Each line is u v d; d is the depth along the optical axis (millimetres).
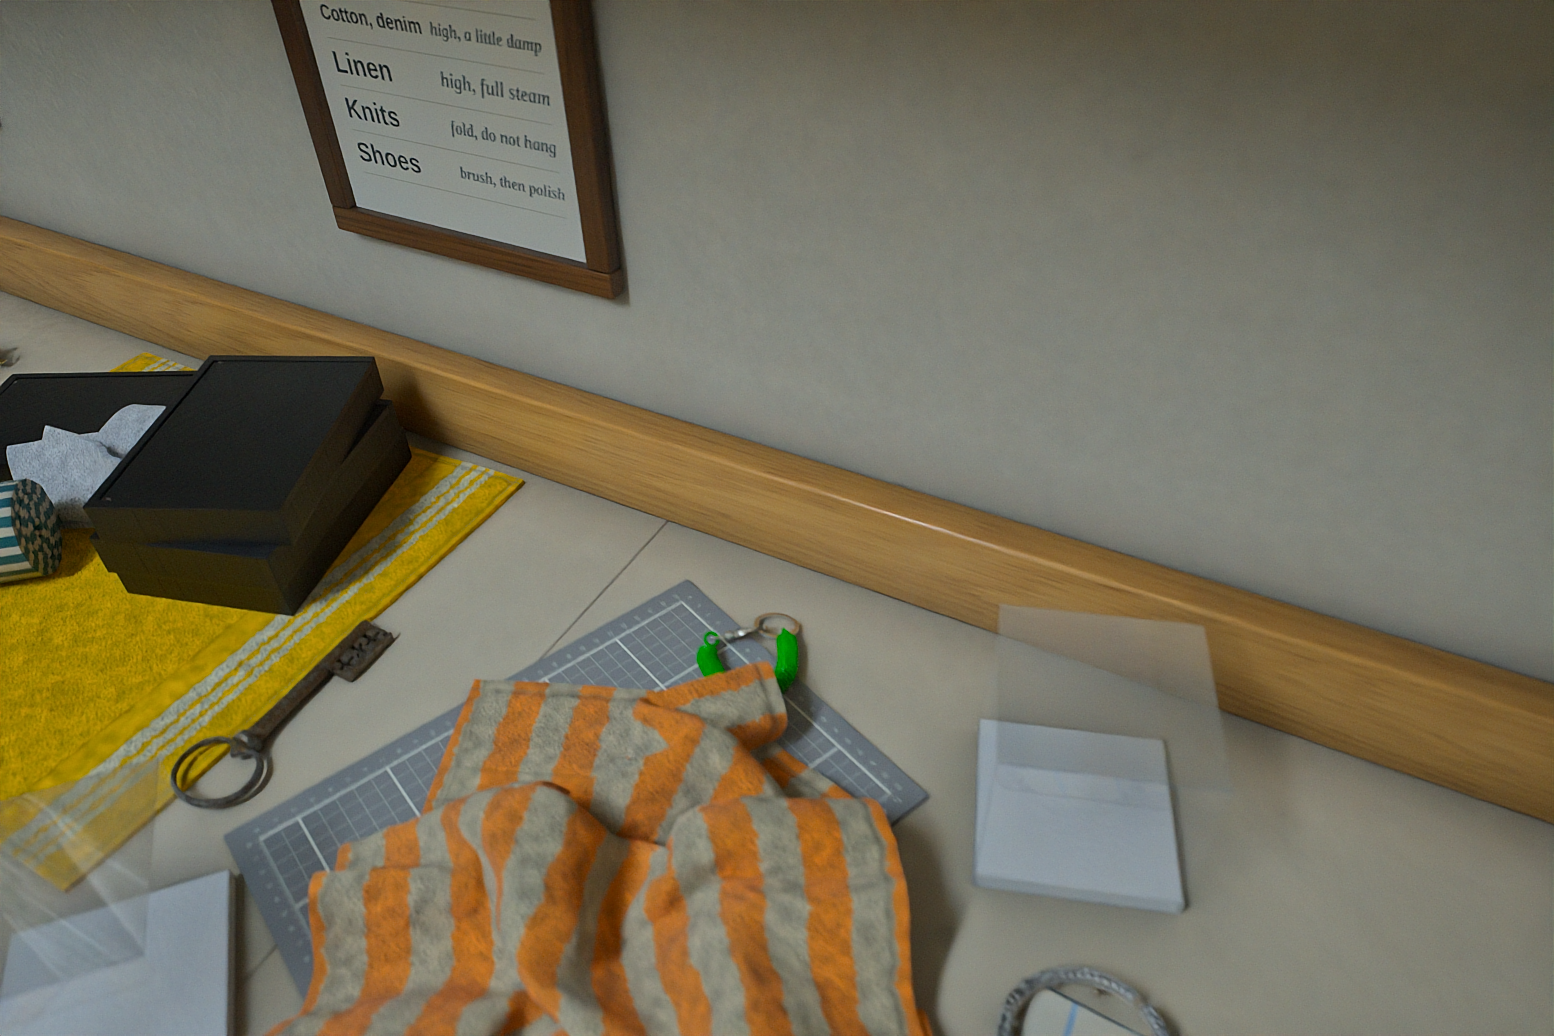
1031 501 623
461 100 638
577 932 465
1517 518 495
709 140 582
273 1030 452
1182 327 518
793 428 678
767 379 664
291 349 841
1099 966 497
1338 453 518
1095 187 498
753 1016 428
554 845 476
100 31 770
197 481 644
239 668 641
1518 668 539
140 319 926
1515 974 490
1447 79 408
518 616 678
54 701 624
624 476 739
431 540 728
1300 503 543
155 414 763
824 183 564
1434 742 553
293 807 568
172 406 706
